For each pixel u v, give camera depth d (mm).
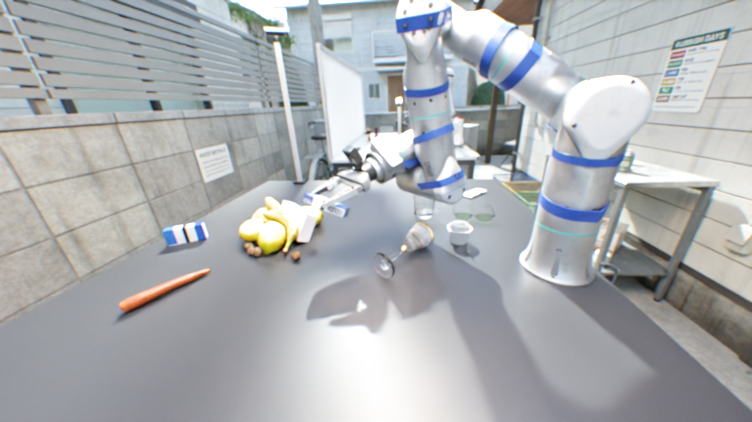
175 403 376
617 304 521
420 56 543
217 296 590
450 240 775
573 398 362
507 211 973
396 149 695
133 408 372
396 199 1141
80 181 1081
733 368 1221
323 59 1863
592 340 447
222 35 1983
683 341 1364
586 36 2314
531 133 3333
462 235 738
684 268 1512
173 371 423
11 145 891
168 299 587
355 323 502
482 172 4702
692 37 1459
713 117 1368
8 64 906
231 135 2030
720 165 1339
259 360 436
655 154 1687
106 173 1175
